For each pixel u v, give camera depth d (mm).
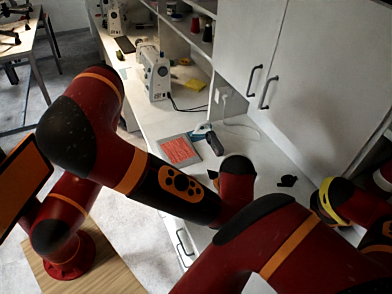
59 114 345
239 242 277
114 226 1736
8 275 1416
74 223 632
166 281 1476
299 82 714
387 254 273
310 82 675
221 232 310
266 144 1368
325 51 598
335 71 588
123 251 1605
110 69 451
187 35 1464
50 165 657
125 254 1591
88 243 903
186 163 1231
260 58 849
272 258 246
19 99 2877
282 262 240
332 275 212
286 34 705
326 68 611
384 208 479
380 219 421
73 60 3673
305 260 228
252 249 263
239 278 303
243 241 273
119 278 825
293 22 666
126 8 2534
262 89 888
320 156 714
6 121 2560
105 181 381
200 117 1530
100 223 1747
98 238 930
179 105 1618
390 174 569
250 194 551
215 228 498
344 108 594
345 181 553
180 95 1707
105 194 1932
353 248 235
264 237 258
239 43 939
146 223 1764
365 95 529
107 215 1798
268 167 1242
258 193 1123
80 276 820
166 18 1709
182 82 1839
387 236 324
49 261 747
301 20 637
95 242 918
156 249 1626
